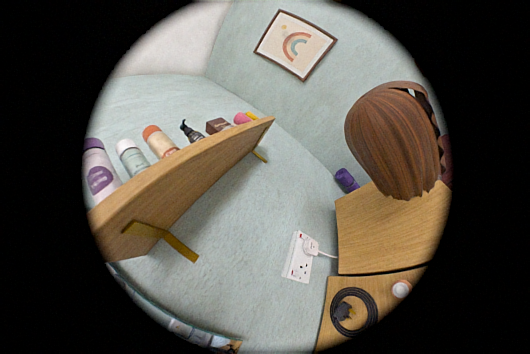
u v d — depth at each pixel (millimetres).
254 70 638
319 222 417
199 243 171
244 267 187
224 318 96
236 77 712
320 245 340
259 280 180
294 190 451
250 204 298
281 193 396
